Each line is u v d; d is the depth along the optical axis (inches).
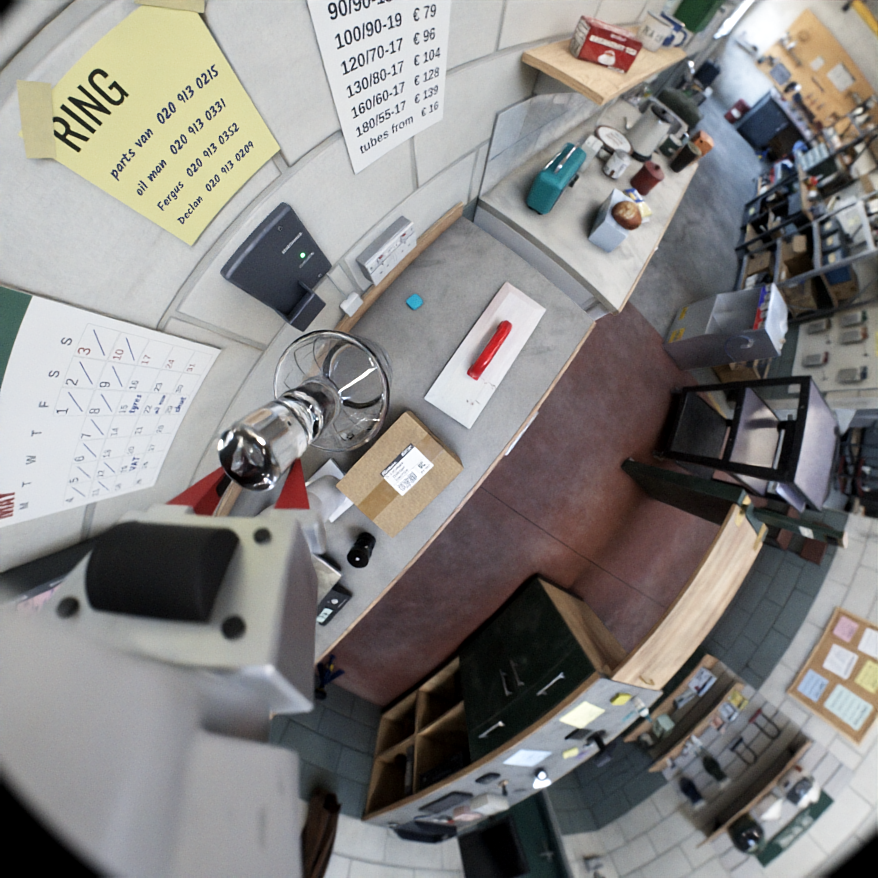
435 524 26.32
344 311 22.73
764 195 69.69
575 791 42.65
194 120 3.92
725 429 63.17
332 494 21.71
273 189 8.86
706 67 50.22
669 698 49.04
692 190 76.45
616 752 49.72
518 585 62.45
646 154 30.05
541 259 31.54
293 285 13.91
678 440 60.64
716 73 49.71
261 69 4.21
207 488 3.69
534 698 31.34
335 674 53.25
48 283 2.77
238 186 7.11
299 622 2.24
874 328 26.71
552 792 41.44
